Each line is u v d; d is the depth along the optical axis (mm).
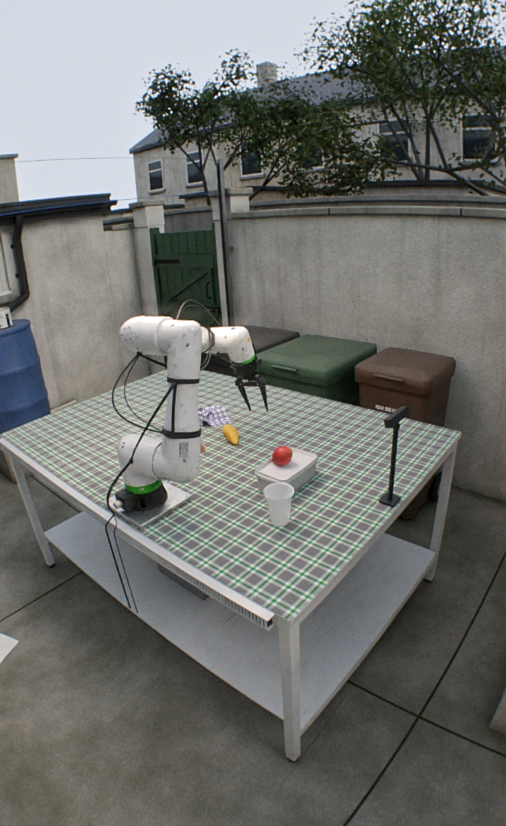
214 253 3907
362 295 3159
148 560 2350
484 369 2781
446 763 1438
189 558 1373
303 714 1507
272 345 3187
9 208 3398
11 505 3251
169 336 1392
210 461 1918
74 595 2408
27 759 1485
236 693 1836
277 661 1742
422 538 2726
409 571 2167
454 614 2149
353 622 1906
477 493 3105
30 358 3410
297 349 2950
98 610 2307
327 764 1501
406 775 1419
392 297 3020
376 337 3209
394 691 1784
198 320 4371
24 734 1593
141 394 2680
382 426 2128
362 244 3013
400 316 3033
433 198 4080
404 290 2946
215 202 3662
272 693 1601
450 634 2035
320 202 4900
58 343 4166
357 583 2126
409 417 2570
